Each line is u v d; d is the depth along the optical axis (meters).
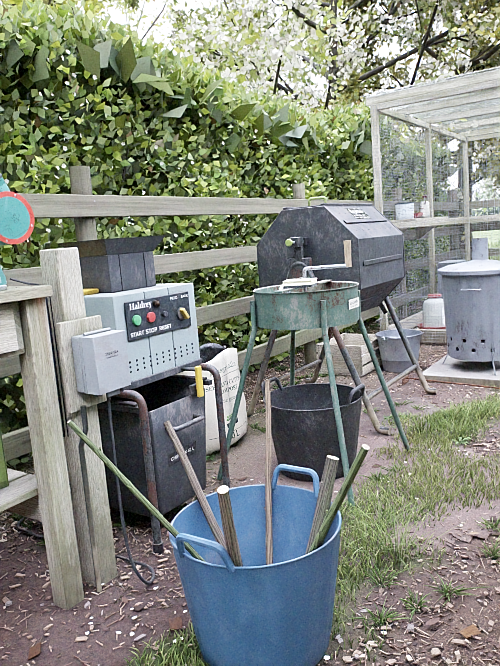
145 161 3.123
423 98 4.355
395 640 1.371
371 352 2.377
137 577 1.715
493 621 1.394
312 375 3.908
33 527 2.086
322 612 1.276
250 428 2.970
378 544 1.774
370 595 1.545
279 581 1.183
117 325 1.774
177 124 3.597
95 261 1.895
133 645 1.416
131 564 1.625
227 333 3.835
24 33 2.517
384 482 2.171
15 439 2.176
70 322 1.549
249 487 1.549
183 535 1.206
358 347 3.802
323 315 2.093
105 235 2.963
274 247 2.954
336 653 1.334
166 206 2.825
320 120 4.630
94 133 2.843
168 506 1.933
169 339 1.967
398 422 2.440
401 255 3.153
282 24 5.700
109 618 1.534
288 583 1.194
